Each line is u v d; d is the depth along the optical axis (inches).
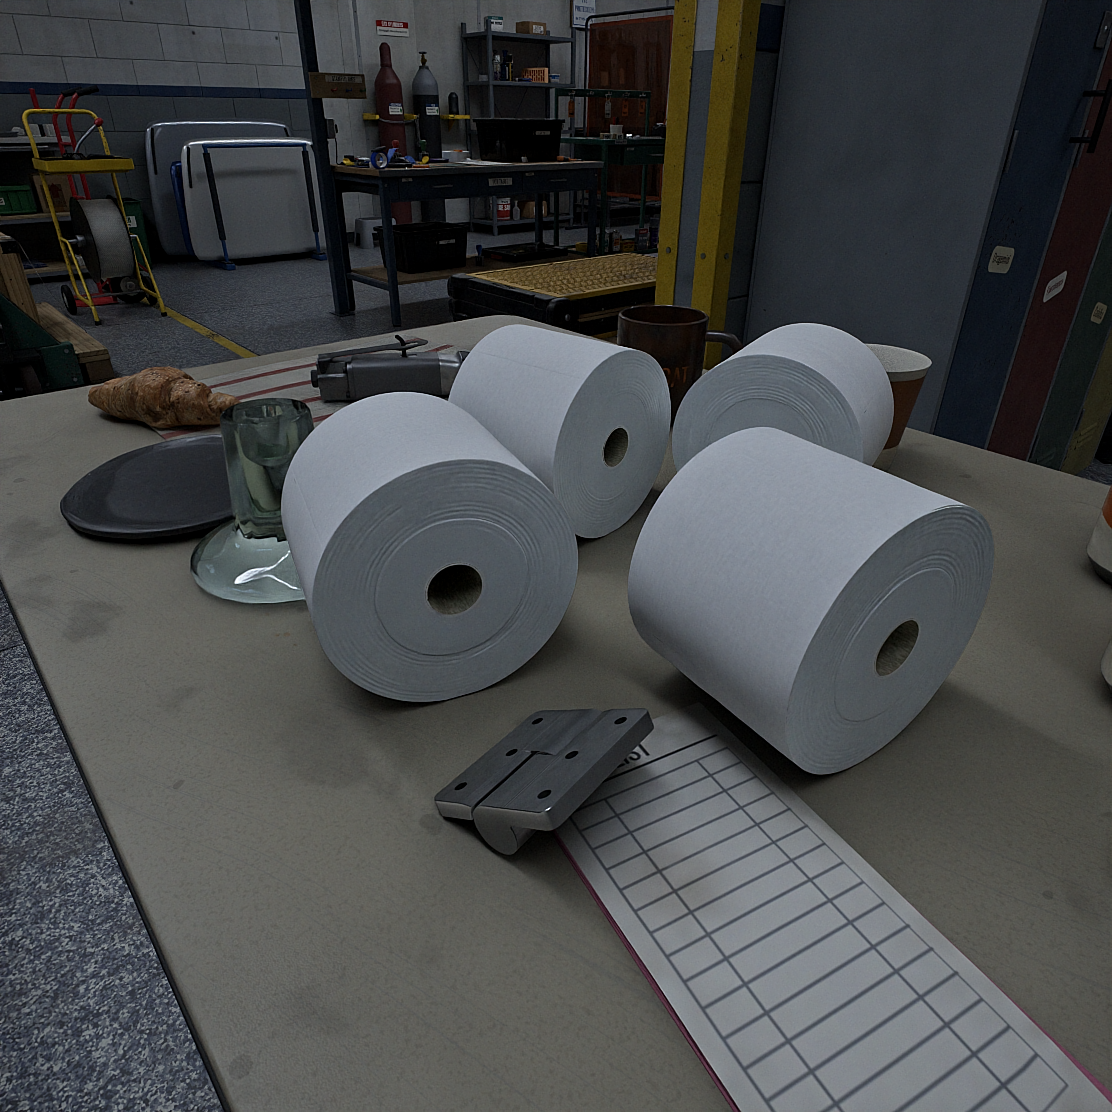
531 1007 9.84
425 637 14.03
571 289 82.08
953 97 48.42
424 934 10.71
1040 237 56.06
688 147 59.08
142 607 17.74
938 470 25.03
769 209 60.52
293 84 238.63
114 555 19.81
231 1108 8.84
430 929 10.78
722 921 10.74
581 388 17.97
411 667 14.24
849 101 53.29
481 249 175.20
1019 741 14.13
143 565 19.39
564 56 295.87
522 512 13.68
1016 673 15.87
